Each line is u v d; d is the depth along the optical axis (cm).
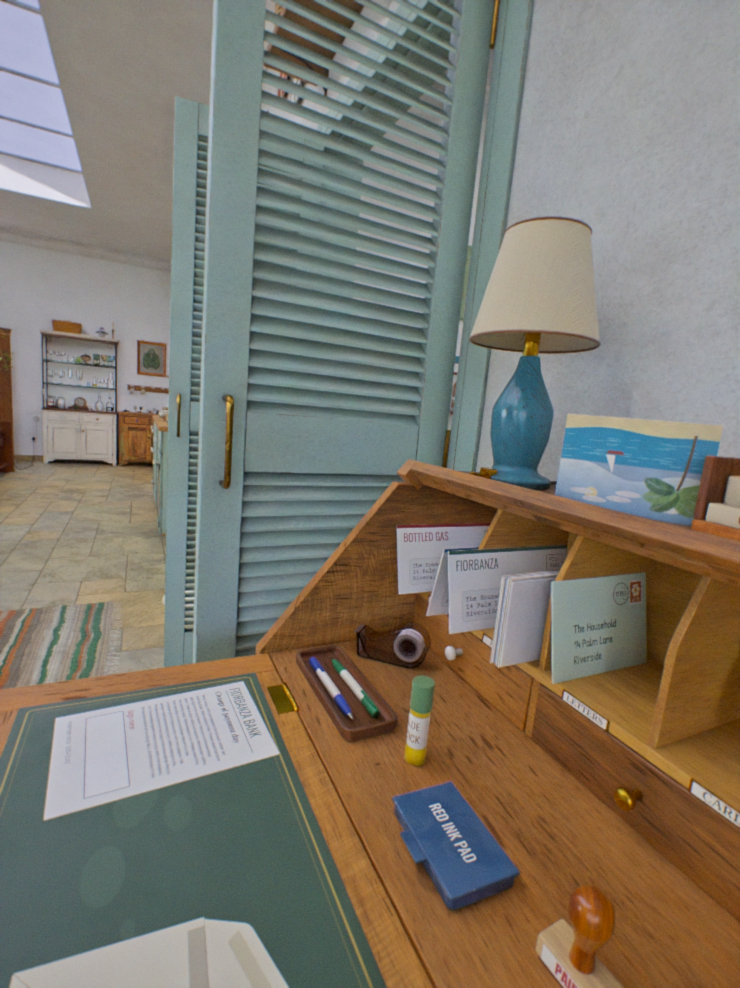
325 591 74.1
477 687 66.1
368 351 96.5
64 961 30.5
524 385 66.8
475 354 97.7
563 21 79.2
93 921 33.2
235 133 76.3
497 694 62.4
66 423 689.4
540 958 33.2
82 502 476.5
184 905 34.9
